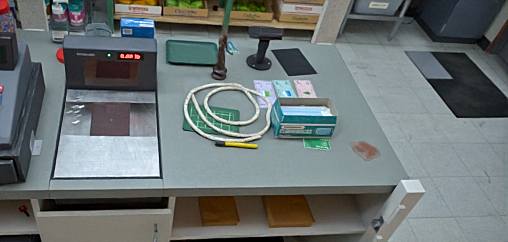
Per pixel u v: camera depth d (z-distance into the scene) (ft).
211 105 4.890
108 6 10.588
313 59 5.825
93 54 4.490
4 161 3.584
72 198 4.120
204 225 4.930
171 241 6.863
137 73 4.728
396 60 12.176
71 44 4.435
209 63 5.422
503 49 12.895
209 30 11.963
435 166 9.366
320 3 11.551
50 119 4.404
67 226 4.236
